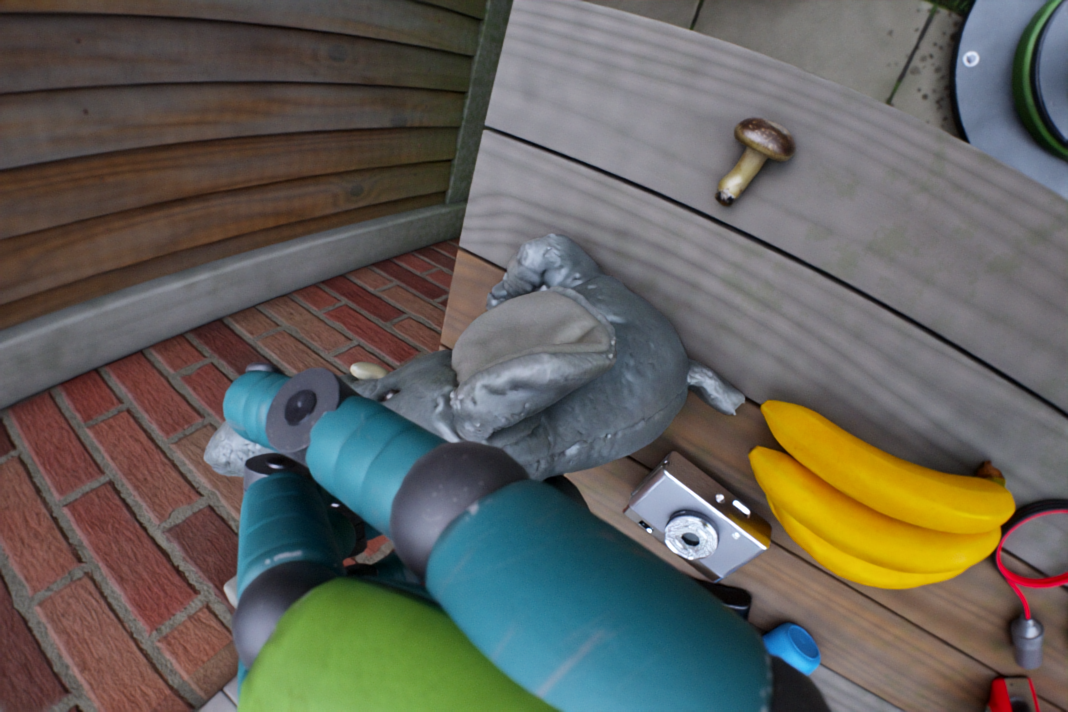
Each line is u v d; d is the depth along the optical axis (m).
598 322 0.248
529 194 0.366
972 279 0.232
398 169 1.036
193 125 0.592
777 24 0.813
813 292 0.288
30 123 0.411
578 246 0.344
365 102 0.848
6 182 0.419
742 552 0.345
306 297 0.904
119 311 0.601
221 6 0.527
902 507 0.228
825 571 0.369
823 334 0.295
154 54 0.493
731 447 0.367
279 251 0.828
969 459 0.270
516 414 0.219
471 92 1.080
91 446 0.510
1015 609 0.283
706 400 0.334
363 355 0.810
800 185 0.266
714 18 0.867
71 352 0.558
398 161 1.011
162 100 0.538
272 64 0.644
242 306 0.808
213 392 0.646
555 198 0.356
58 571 0.385
